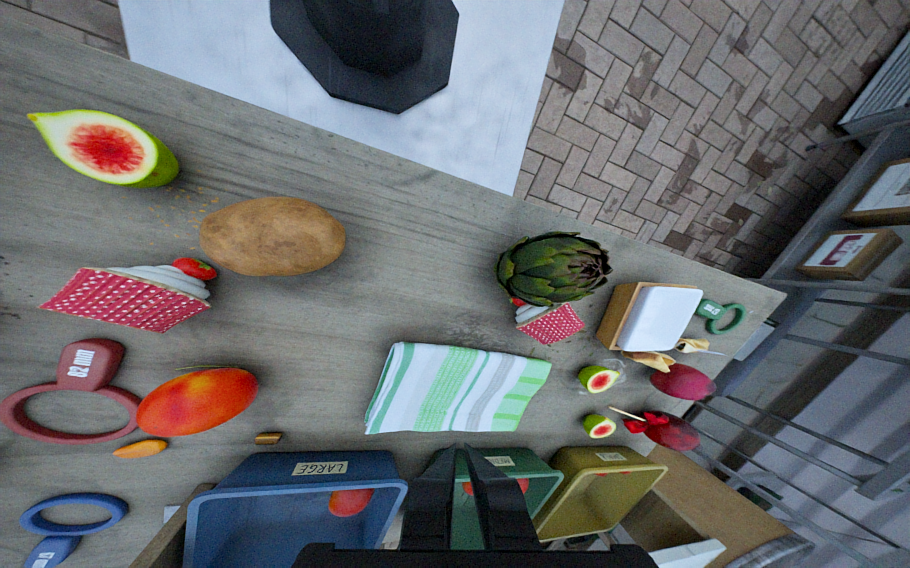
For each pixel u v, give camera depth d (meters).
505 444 0.368
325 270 0.213
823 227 1.176
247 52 0.241
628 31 0.876
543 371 0.299
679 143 1.085
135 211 0.169
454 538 0.366
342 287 0.222
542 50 0.295
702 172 1.171
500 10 0.272
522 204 0.229
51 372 0.196
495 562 0.085
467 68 0.285
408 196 0.205
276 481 0.237
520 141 0.329
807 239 1.184
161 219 0.174
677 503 1.014
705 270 0.319
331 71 0.254
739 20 0.942
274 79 0.253
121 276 0.140
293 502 0.311
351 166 0.187
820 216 1.143
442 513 0.106
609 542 1.514
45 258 0.168
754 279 1.280
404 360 0.235
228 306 0.206
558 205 1.075
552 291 0.167
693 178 1.173
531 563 0.085
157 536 0.220
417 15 0.213
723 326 0.376
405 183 0.200
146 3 0.216
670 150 1.089
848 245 1.125
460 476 0.283
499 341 0.287
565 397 0.356
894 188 1.055
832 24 1.030
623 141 1.026
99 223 0.168
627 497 0.432
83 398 0.209
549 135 0.949
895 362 1.183
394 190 0.200
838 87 1.157
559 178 1.025
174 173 0.156
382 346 0.255
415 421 0.279
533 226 0.240
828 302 1.363
